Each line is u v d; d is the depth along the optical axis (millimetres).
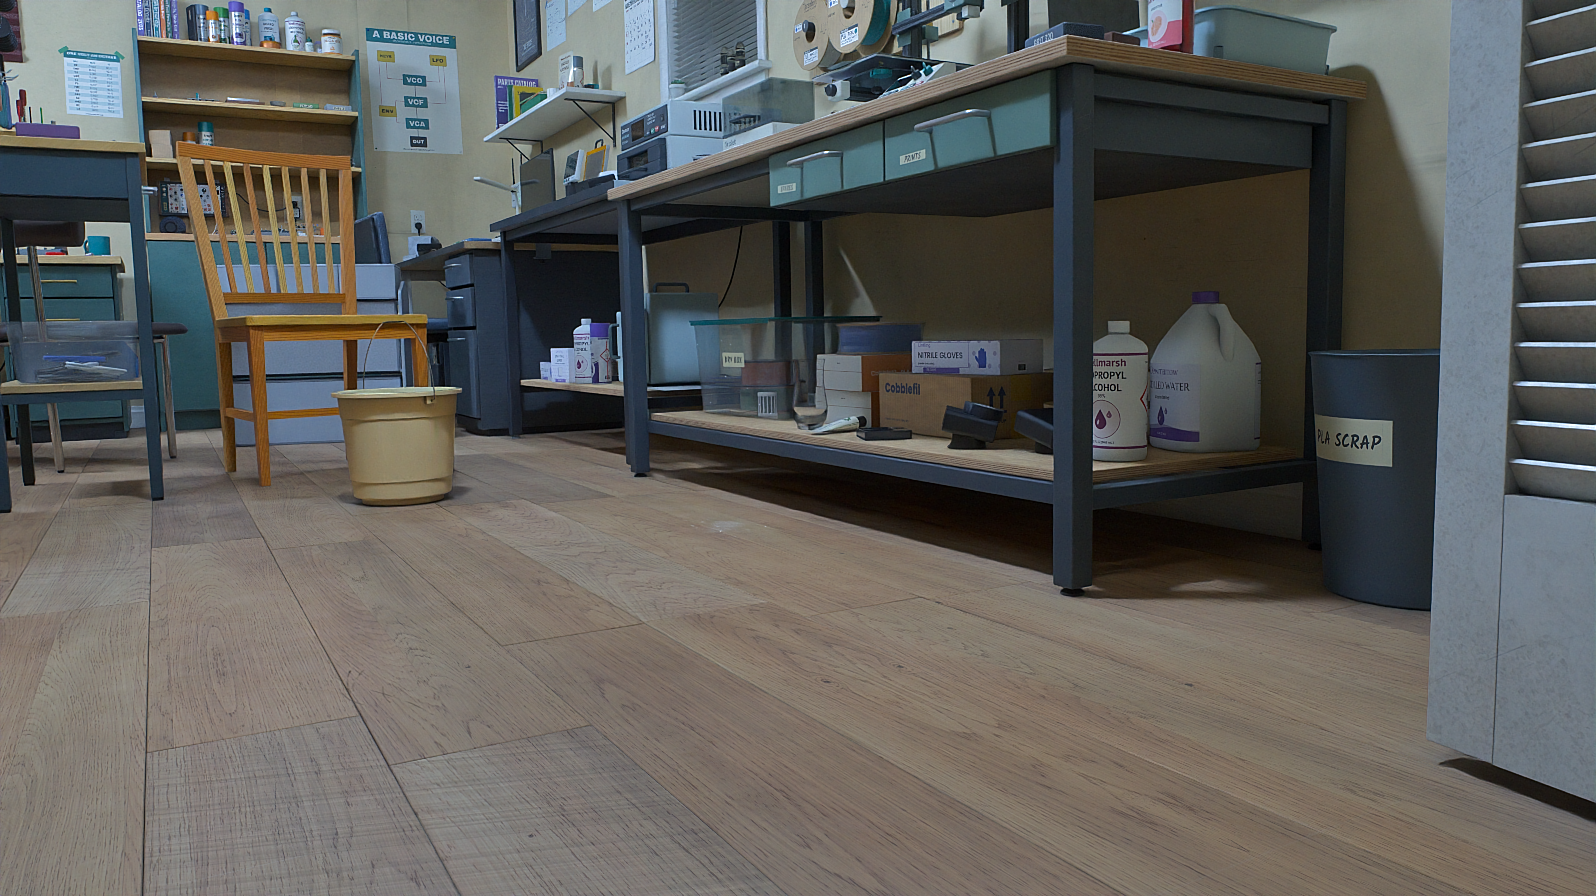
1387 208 1779
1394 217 1770
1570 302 829
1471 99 888
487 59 5830
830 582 1693
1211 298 1835
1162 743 1015
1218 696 1139
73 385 2616
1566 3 828
